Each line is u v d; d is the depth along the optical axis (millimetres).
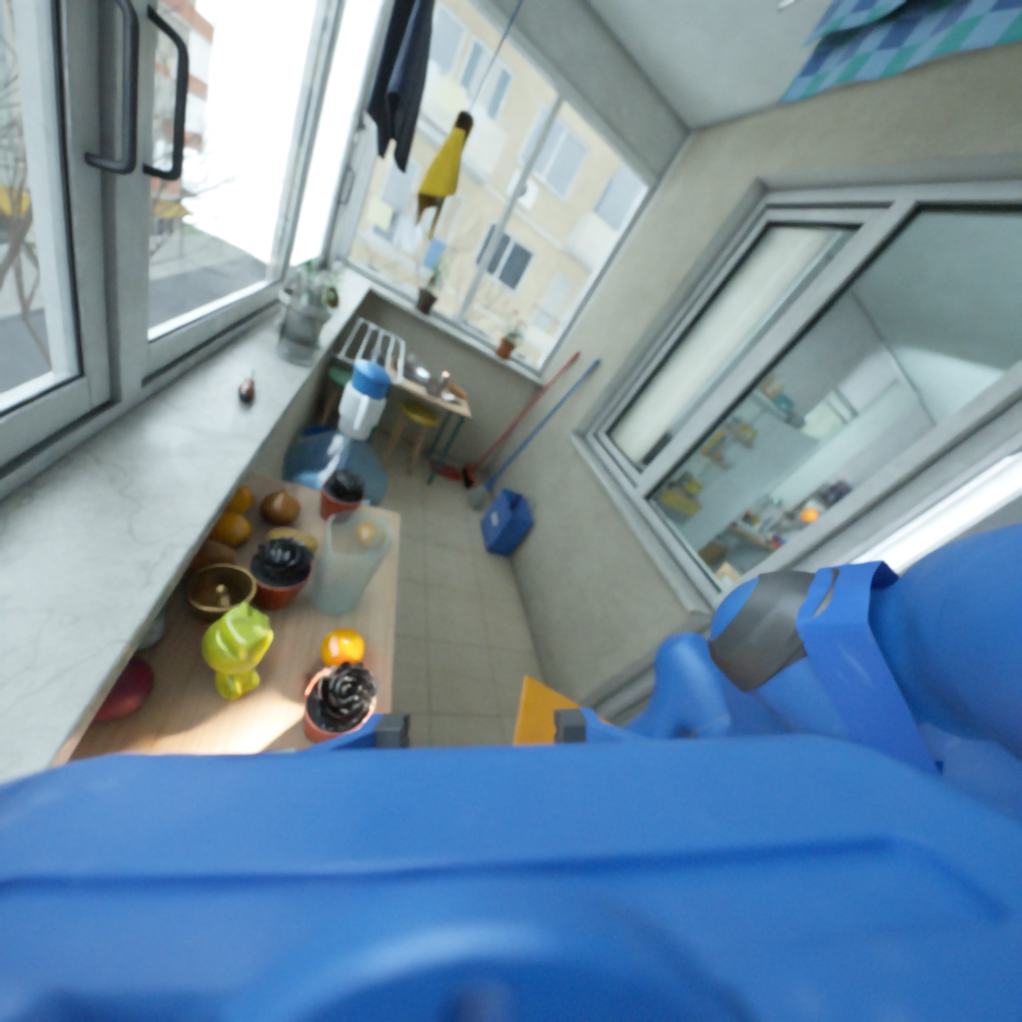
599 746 88
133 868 51
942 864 52
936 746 189
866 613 196
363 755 83
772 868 54
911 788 68
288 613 579
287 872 51
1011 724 114
